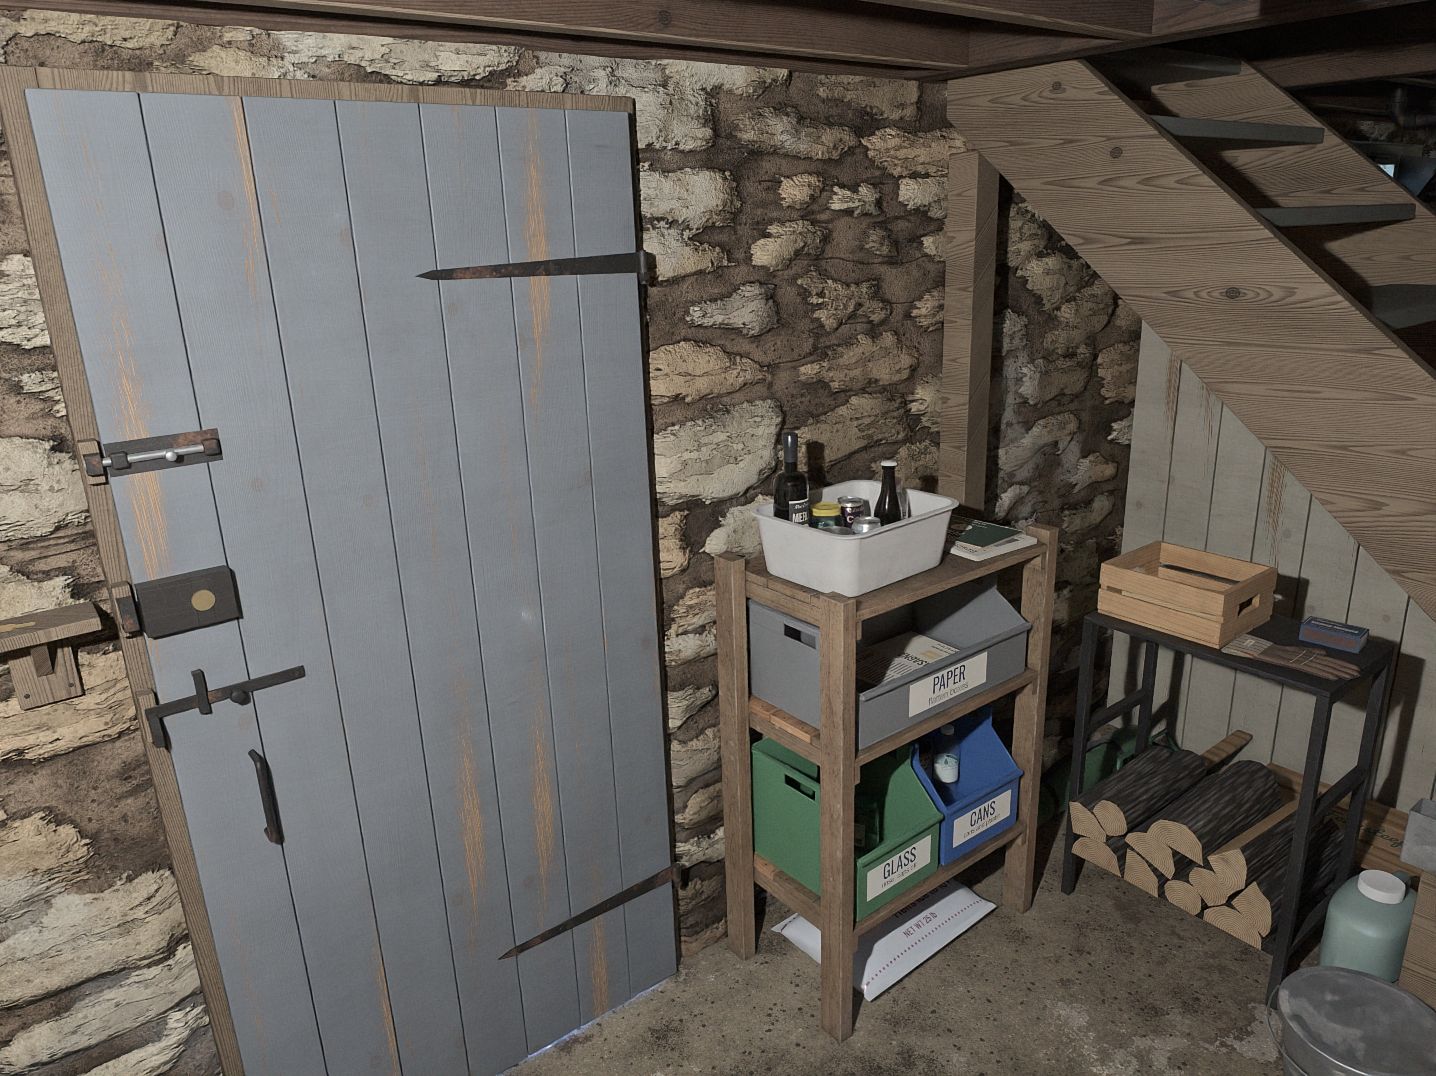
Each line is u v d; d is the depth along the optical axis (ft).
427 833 6.187
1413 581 5.863
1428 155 14.077
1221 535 9.909
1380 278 8.229
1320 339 5.990
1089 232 7.031
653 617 6.930
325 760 5.670
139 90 4.516
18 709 4.776
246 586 5.194
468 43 5.411
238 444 5.020
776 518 6.695
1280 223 6.544
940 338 8.424
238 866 5.489
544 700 6.515
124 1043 5.501
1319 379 6.041
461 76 5.473
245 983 5.660
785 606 6.799
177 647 5.049
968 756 8.392
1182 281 6.581
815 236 7.259
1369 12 8.110
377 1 4.532
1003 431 9.261
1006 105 7.337
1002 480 9.420
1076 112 6.917
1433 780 8.832
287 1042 5.902
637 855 7.324
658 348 6.691
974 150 8.112
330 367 5.218
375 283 5.267
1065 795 9.713
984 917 8.414
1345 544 9.006
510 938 6.765
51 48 4.356
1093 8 5.561
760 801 7.684
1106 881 8.806
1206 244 6.406
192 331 4.781
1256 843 7.261
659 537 7.019
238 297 4.873
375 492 5.513
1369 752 7.381
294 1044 5.933
